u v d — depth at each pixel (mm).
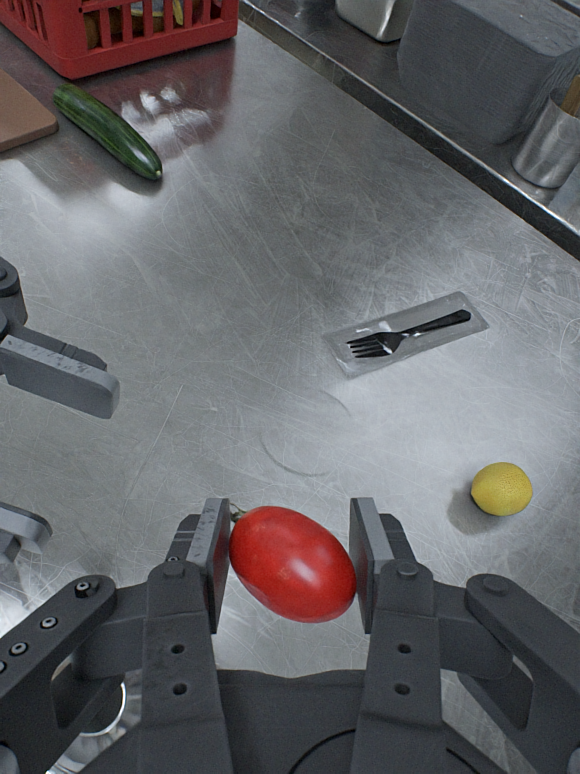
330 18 889
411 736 68
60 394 171
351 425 461
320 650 361
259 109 701
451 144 740
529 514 443
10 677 88
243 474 421
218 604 135
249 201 597
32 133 586
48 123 595
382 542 132
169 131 643
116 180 580
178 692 81
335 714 82
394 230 612
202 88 707
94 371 163
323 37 846
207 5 717
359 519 144
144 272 516
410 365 508
